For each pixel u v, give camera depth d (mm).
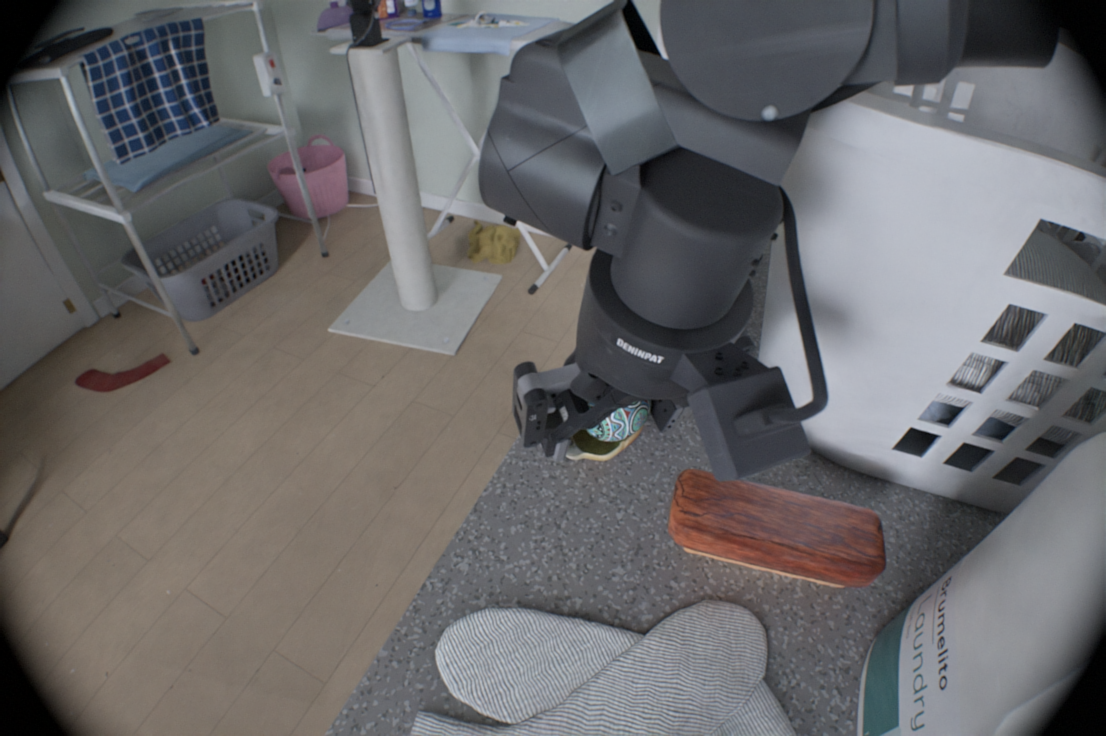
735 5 130
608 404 286
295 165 1949
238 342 1838
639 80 165
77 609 1114
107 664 1030
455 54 2026
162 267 2137
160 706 981
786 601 301
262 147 2437
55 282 1740
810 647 280
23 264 1610
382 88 1423
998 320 299
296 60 2348
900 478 351
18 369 1682
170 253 2155
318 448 1499
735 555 299
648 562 320
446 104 1845
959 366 265
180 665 1049
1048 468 288
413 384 1690
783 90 137
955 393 279
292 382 1693
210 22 1984
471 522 340
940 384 279
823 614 294
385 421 1576
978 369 280
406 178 1622
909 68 128
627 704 257
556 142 186
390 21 1735
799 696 262
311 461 1466
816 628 288
